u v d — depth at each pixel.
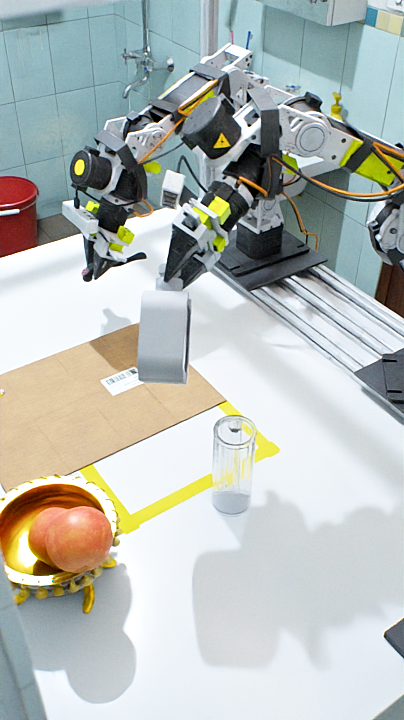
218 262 1.601
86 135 3.560
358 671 0.917
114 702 0.883
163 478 1.161
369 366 1.328
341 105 2.306
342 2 2.024
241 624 0.965
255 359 1.398
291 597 0.997
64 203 1.299
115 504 1.119
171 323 0.871
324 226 2.588
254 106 0.923
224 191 0.917
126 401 1.296
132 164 1.243
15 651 0.356
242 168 0.929
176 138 3.237
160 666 0.919
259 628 0.960
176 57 3.005
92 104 3.489
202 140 0.896
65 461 1.182
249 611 0.979
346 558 1.047
